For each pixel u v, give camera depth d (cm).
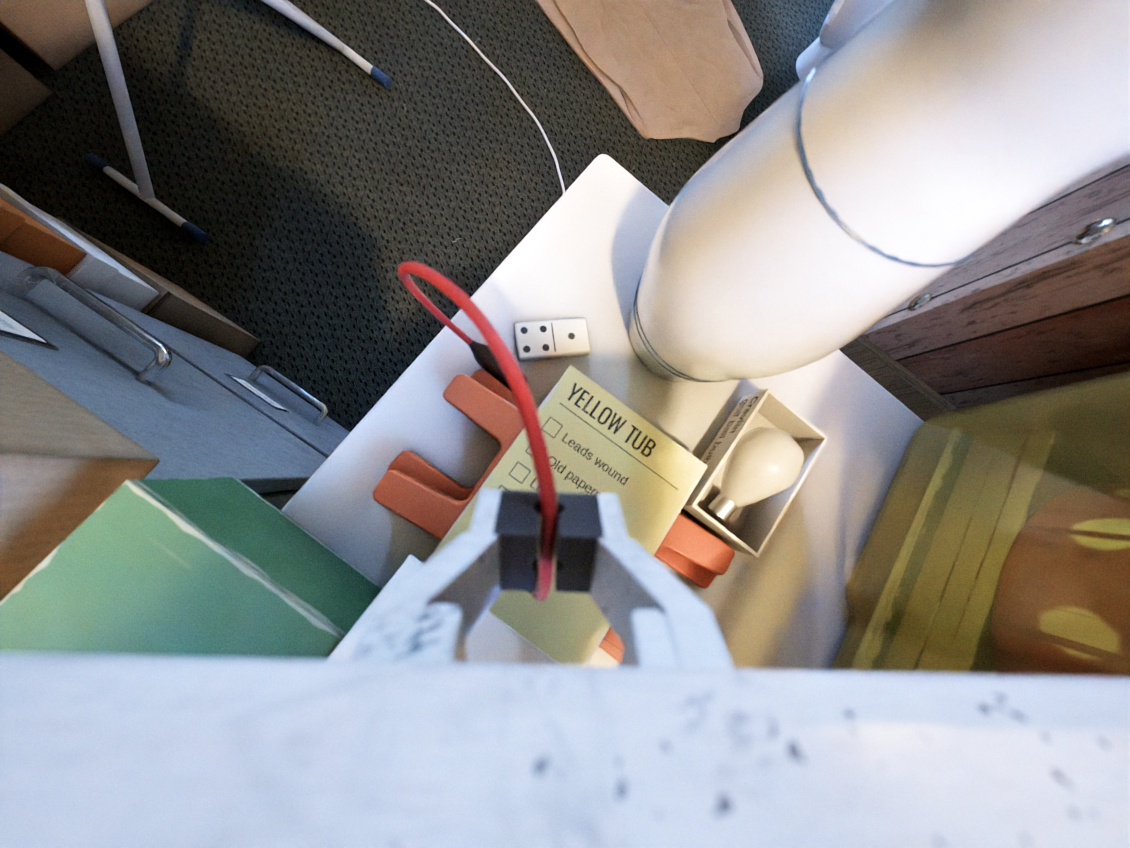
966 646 21.2
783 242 11.9
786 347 14.9
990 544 22.9
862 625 25.8
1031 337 25.1
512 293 24.4
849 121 9.6
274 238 91.2
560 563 8.3
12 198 52.0
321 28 90.6
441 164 100.0
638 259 26.2
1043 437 23.6
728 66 116.8
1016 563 21.0
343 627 15.9
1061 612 18.6
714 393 26.0
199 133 91.1
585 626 20.5
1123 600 17.1
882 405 28.0
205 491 17.6
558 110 107.3
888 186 9.5
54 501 17.2
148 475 23.1
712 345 16.3
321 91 97.0
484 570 7.4
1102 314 21.9
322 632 15.2
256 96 94.2
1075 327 23.2
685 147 112.7
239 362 75.3
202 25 94.0
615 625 7.7
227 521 16.8
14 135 84.8
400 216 96.7
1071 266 20.9
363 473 21.8
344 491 21.6
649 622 5.9
